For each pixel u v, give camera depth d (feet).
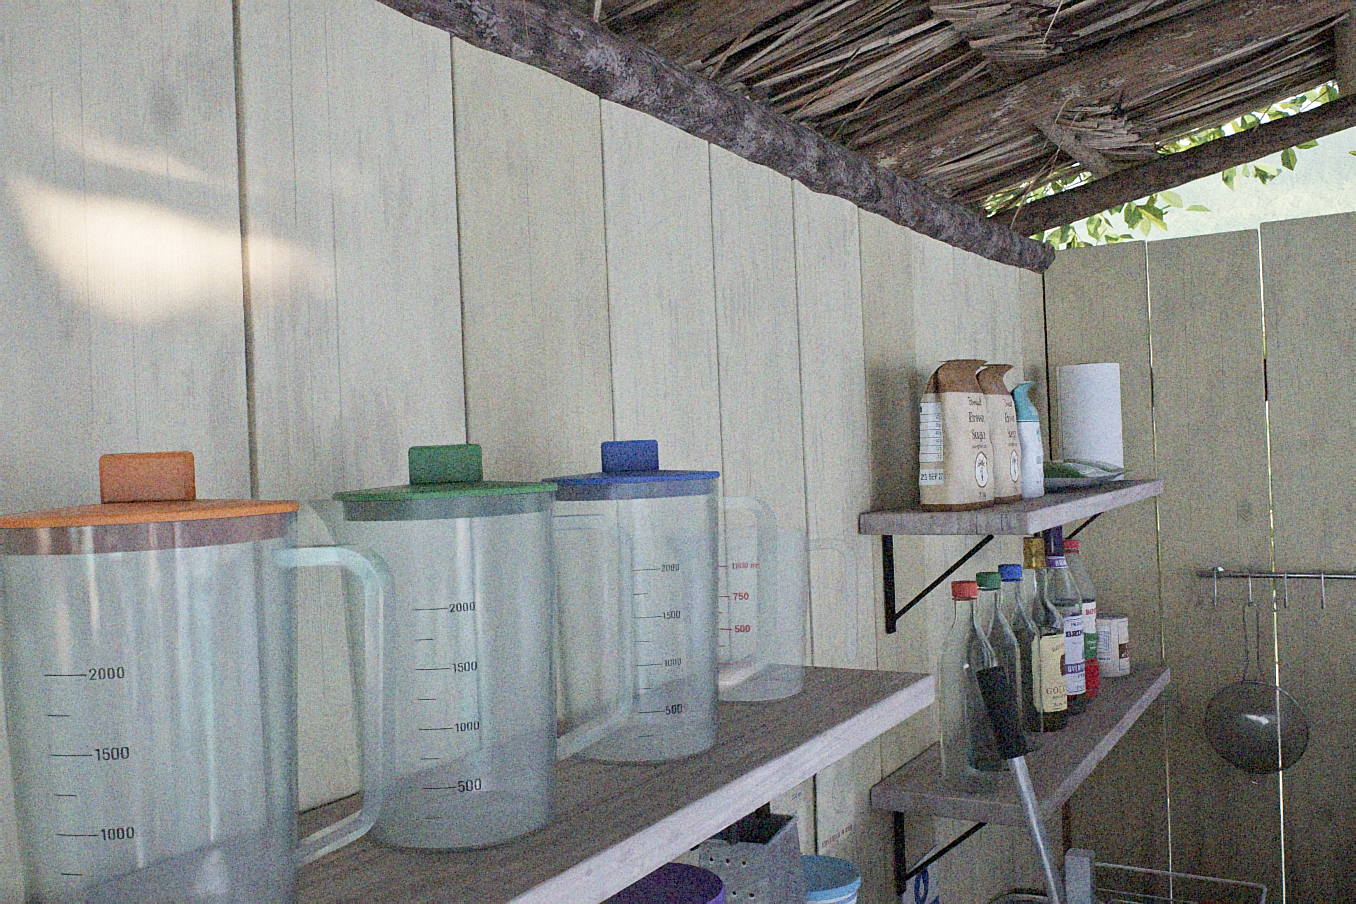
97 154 2.131
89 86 2.121
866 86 5.847
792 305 4.582
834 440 4.864
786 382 4.513
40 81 2.042
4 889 1.940
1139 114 7.453
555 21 3.200
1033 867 7.215
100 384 2.122
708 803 2.450
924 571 5.717
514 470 3.107
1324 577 6.873
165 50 2.258
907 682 3.530
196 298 2.301
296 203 2.513
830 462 4.822
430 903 1.914
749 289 4.281
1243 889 7.262
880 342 5.331
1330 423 6.958
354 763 2.597
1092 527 7.705
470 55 3.013
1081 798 7.782
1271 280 7.105
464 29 2.953
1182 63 5.358
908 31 5.255
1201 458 7.336
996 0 4.953
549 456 3.237
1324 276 6.954
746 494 4.206
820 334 4.783
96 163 2.129
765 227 4.408
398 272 2.766
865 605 5.083
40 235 2.035
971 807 4.800
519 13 3.074
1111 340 7.613
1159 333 7.448
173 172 2.265
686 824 2.373
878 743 5.156
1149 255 7.467
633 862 2.208
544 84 3.275
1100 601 7.690
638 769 2.684
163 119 2.250
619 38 3.503
